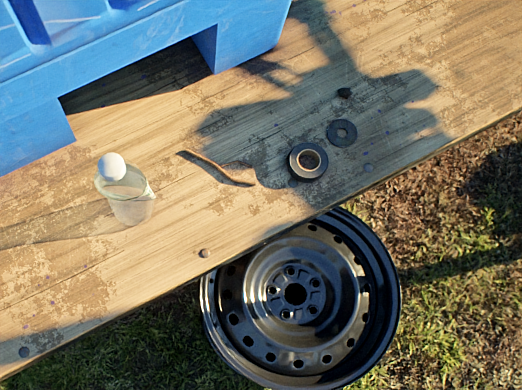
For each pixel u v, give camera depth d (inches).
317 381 42.16
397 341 49.05
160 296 29.30
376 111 29.99
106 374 48.50
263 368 43.01
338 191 28.86
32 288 27.66
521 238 50.91
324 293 44.36
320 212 29.86
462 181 52.80
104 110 30.08
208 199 28.78
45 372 48.70
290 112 30.00
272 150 29.45
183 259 27.99
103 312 27.35
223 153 29.42
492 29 31.22
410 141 29.54
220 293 43.77
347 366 42.52
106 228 28.42
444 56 30.80
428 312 49.47
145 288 27.64
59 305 27.44
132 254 28.07
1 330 27.15
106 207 28.70
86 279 27.76
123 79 30.54
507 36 31.10
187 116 29.97
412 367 47.95
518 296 49.72
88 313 27.34
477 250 51.05
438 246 51.25
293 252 44.44
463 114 29.92
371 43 31.03
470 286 49.82
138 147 29.53
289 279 44.66
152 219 28.53
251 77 30.54
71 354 49.03
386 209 52.40
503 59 30.74
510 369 48.46
